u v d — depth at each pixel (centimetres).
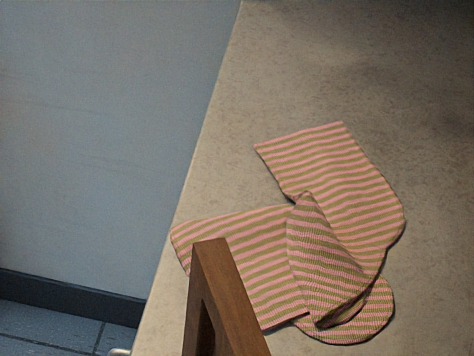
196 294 76.6
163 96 184.4
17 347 218.7
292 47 139.5
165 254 118.7
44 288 220.2
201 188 124.6
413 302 117.2
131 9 174.2
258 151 127.8
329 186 125.0
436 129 132.8
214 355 79.0
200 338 78.1
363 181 126.4
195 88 182.1
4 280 221.0
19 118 193.4
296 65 137.6
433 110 134.7
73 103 188.9
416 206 125.3
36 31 180.4
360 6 145.3
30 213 208.5
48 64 184.4
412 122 133.2
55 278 219.3
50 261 216.3
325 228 116.7
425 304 117.1
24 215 209.2
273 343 112.9
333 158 127.8
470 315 116.7
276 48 139.2
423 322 115.7
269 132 130.5
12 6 177.9
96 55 181.4
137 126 189.7
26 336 220.4
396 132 132.0
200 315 76.6
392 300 116.7
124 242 208.9
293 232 117.5
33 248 214.7
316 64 138.0
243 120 131.3
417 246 121.8
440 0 147.3
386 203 124.7
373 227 122.5
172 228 119.6
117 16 175.5
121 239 208.5
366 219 123.0
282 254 118.6
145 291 216.8
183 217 121.9
